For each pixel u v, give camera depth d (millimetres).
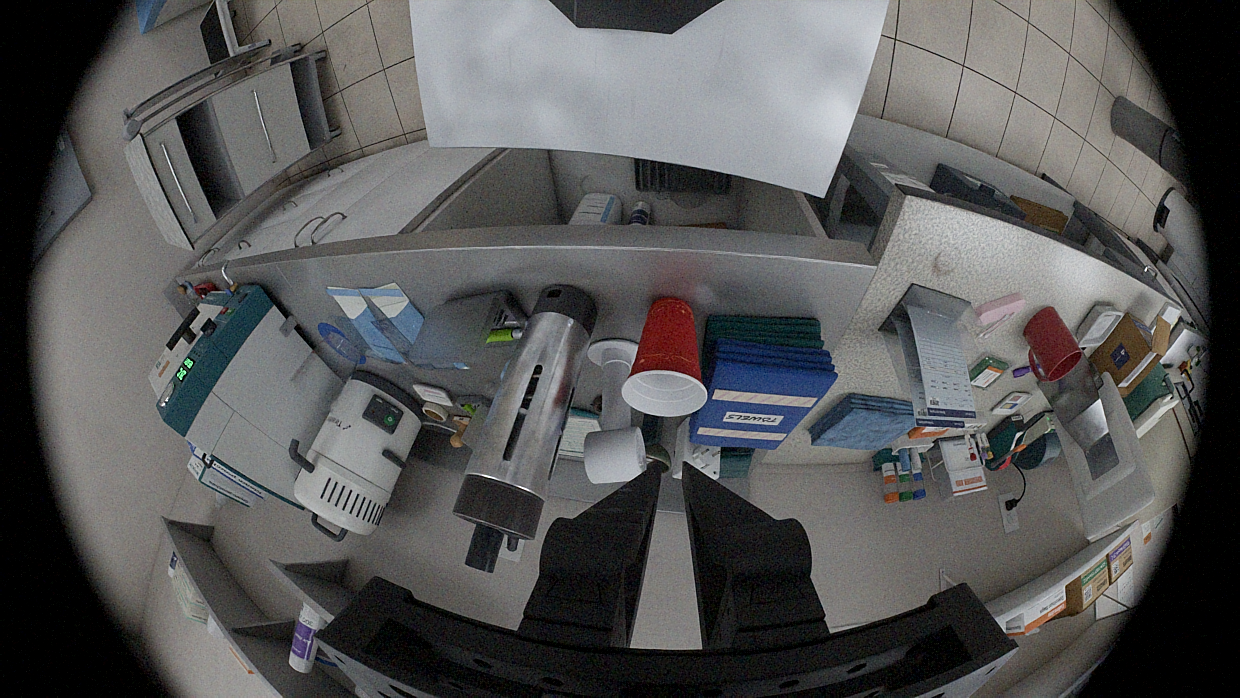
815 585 544
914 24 528
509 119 319
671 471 768
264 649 271
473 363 544
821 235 414
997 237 243
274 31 663
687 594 582
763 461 756
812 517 658
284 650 327
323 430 575
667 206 1100
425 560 642
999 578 369
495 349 499
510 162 795
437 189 600
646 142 322
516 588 608
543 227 370
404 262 392
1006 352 358
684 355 305
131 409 428
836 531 621
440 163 739
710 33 229
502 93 297
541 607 55
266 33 656
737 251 311
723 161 321
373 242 410
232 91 481
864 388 490
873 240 368
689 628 527
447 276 398
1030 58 363
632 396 334
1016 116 547
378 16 732
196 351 362
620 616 62
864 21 179
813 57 221
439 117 320
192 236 521
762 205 734
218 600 290
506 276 383
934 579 456
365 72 901
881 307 364
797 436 640
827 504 672
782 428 385
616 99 292
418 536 685
